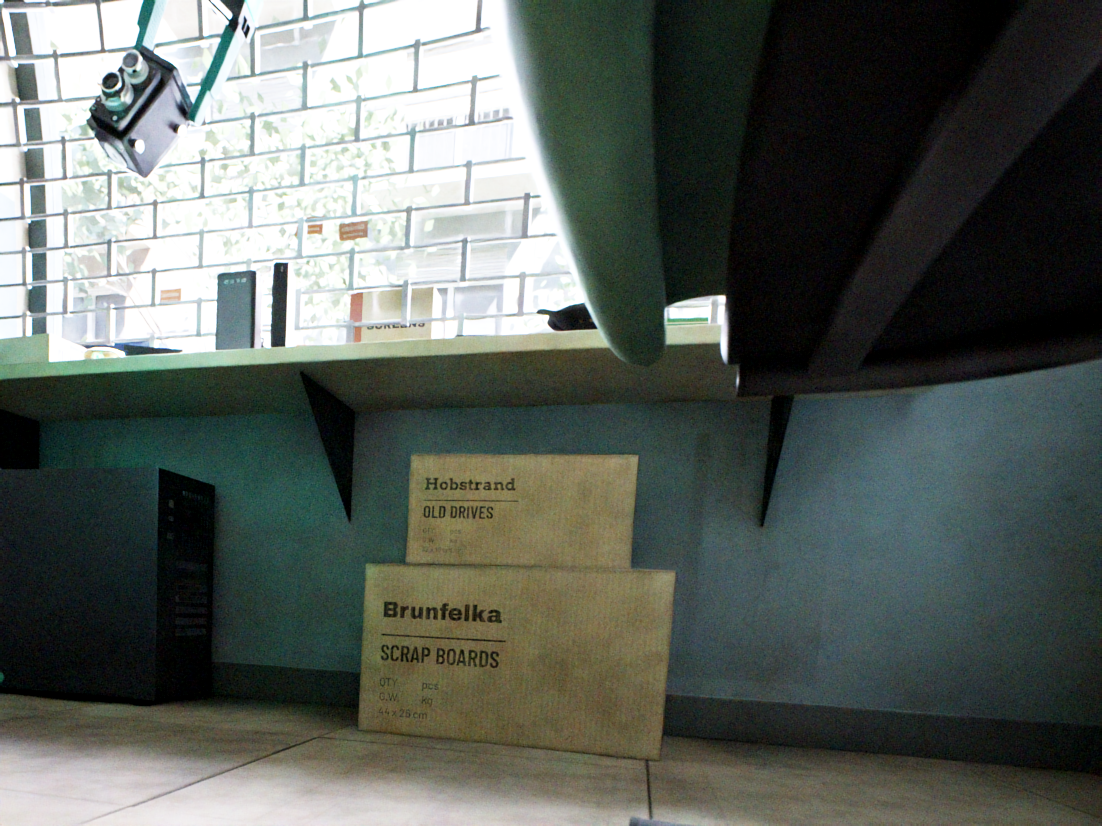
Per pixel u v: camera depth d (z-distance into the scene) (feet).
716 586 4.302
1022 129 1.056
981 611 3.948
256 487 5.060
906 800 2.993
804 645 4.197
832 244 1.369
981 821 2.719
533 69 0.975
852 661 4.135
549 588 3.664
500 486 3.757
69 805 2.367
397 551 4.818
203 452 5.151
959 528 3.946
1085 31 0.951
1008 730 3.927
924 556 3.998
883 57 0.998
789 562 4.184
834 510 4.100
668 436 4.309
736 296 1.583
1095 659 3.852
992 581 3.926
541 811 2.565
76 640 4.670
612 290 1.573
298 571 5.024
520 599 3.712
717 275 1.876
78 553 4.615
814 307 1.622
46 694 4.945
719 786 3.092
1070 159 1.245
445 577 3.822
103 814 2.291
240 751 3.340
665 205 1.523
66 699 4.753
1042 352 1.746
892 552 4.038
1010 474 3.876
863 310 1.488
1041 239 1.431
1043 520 3.857
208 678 5.100
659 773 3.299
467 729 3.849
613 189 1.198
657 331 1.845
